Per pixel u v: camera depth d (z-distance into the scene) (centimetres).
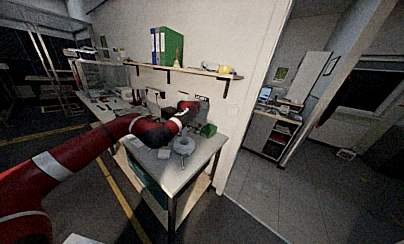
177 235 102.9
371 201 158.8
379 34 205.2
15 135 195.6
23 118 246.1
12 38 287.2
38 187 28.2
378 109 231.2
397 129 212.4
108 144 42.1
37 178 28.2
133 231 101.9
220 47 90.1
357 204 152.1
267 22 68.6
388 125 226.1
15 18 281.0
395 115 218.2
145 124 46.6
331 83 133.6
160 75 147.9
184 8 99.9
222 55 90.9
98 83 344.6
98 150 39.0
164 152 74.7
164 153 73.8
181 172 65.1
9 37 284.3
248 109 89.1
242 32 78.0
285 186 165.0
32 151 169.0
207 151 85.1
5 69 275.2
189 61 112.7
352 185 181.7
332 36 222.0
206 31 93.5
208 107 114.2
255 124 202.5
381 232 124.6
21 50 302.4
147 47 148.2
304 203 144.7
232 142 106.9
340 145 268.9
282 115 184.6
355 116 248.6
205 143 94.3
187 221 113.2
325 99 140.2
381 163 213.6
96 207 115.0
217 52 92.7
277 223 120.8
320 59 181.3
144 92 187.0
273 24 66.4
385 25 199.5
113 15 179.0
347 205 149.1
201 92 114.3
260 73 77.3
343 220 131.4
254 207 133.0
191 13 97.2
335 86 132.3
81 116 284.6
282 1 61.6
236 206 131.7
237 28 79.2
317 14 240.2
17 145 176.1
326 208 142.1
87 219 105.7
